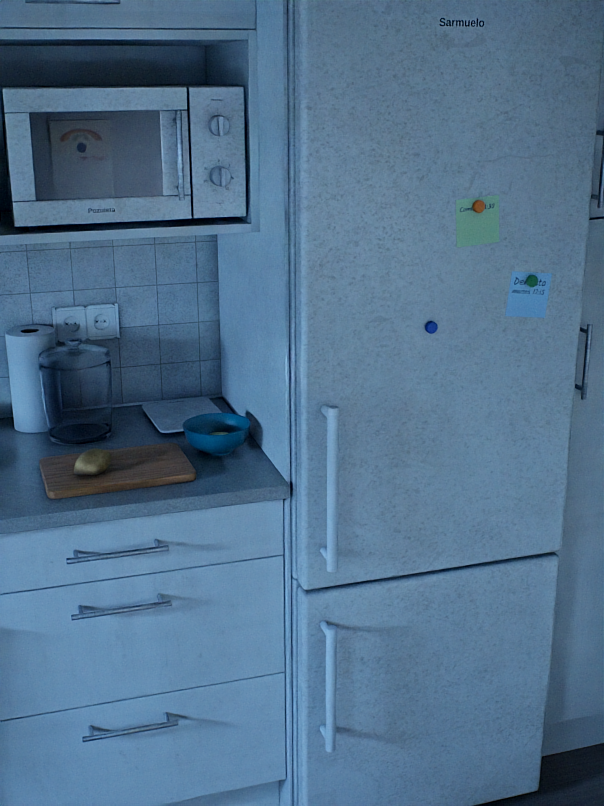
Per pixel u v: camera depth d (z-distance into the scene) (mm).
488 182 1887
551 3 1816
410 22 1751
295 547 2078
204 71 2310
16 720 2046
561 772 2539
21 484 2028
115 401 2498
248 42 1930
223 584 2092
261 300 2098
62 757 2104
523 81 1846
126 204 1960
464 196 1881
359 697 2163
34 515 1884
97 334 2424
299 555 2039
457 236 1901
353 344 1906
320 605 2062
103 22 1843
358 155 1797
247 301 2217
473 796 2351
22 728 2056
